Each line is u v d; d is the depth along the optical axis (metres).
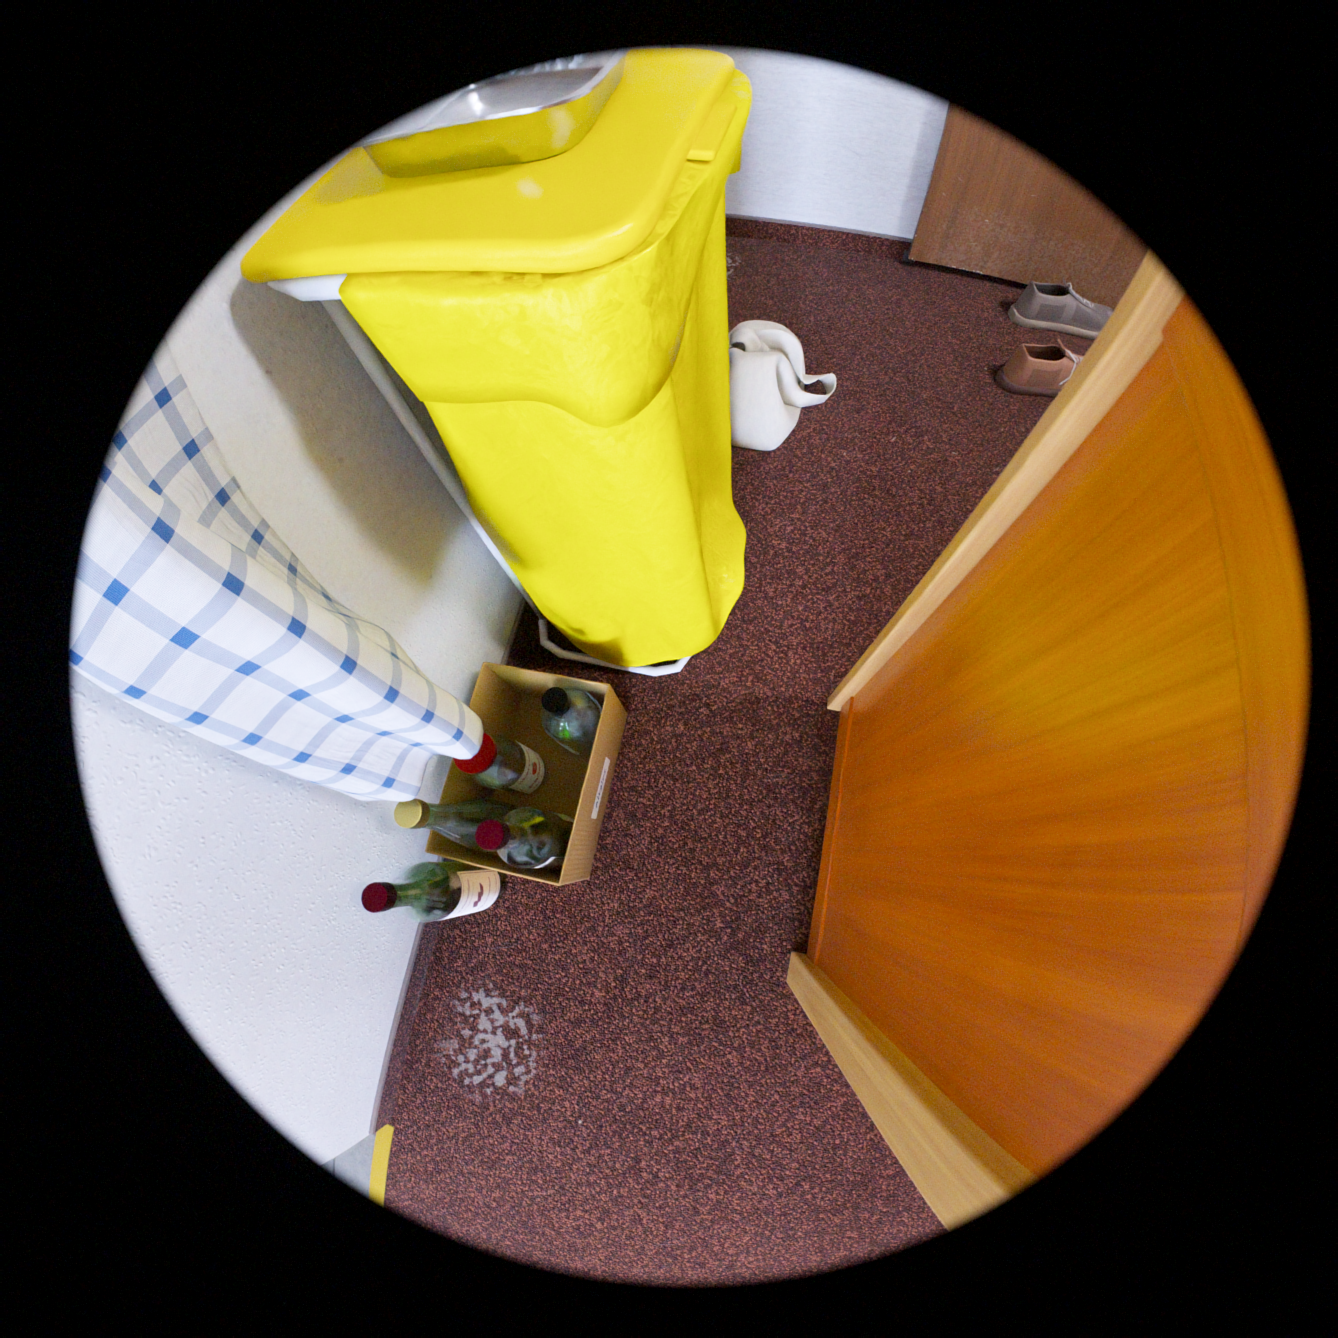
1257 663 0.148
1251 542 0.155
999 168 0.964
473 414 0.400
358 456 0.483
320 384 0.417
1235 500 0.164
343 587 0.501
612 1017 0.757
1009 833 0.303
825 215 1.220
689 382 0.483
